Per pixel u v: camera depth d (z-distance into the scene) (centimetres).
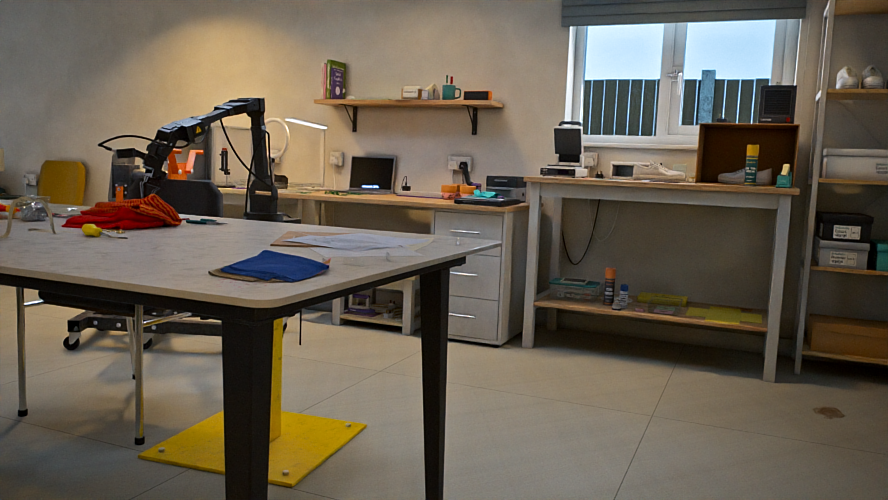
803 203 388.2
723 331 408.3
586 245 435.1
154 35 548.7
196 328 353.7
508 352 381.5
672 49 422.3
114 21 562.8
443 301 182.8
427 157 470.4
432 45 462.6
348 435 254.7
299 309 119.8
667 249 417.2
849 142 377.5
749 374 358.1
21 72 606.4
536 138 441.5
